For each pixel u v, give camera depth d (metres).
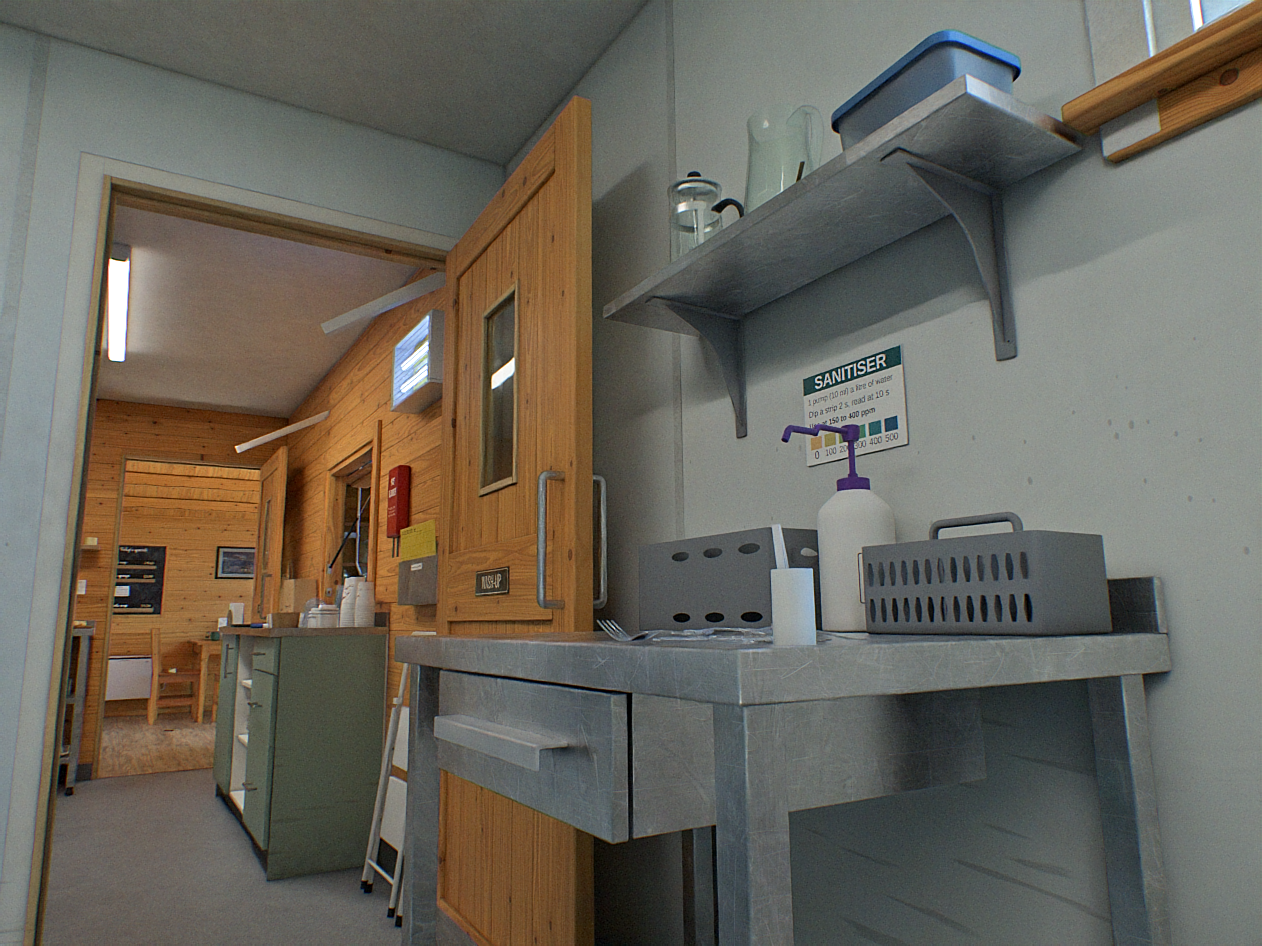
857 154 1.040
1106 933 0.927
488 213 2.199
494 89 2.303
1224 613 0.854
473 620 2.070
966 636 0.860
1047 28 1.078
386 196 2.469
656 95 1.914
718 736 0.639
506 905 1.781
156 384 5.101
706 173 1.716
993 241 1.109
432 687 1.277
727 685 0.603
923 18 1.256
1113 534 0.955
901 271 1.253
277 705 3.158
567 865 1.522
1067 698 0.986
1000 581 0.868
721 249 1.286
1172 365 0.915
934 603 0.932
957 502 1.137
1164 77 0.902
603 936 1.820
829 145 1.409
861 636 0.912
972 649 0.728
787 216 1.182
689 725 0.794
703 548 1.346
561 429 1.689
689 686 0.643
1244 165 0.871
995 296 1.093
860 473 1.291
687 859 1.486
